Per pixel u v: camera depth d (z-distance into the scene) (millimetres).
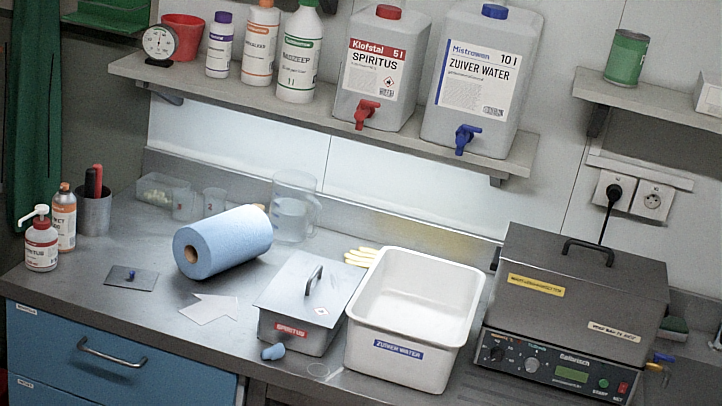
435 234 2176
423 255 1921
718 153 1933
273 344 1745
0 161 2487
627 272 1706
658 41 1881
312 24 1877
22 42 2268
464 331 1662
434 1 1983
